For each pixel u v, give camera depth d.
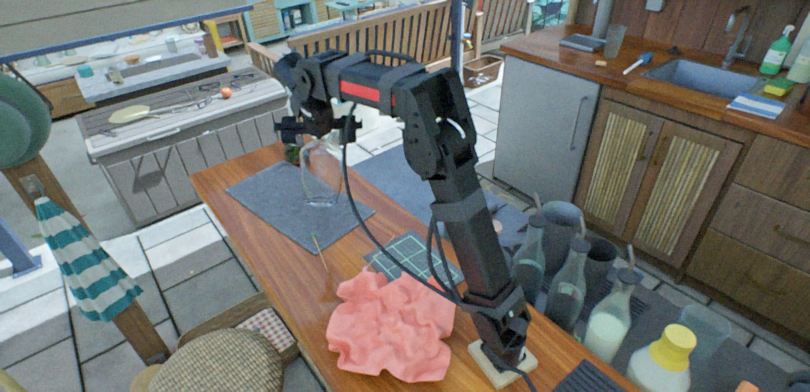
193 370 1.054
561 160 2.319
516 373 0.665
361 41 3.278
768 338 1.853
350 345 0.707
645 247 2.128
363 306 0.768
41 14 1.970
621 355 0.880
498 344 0.613
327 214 1.015
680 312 0.955
